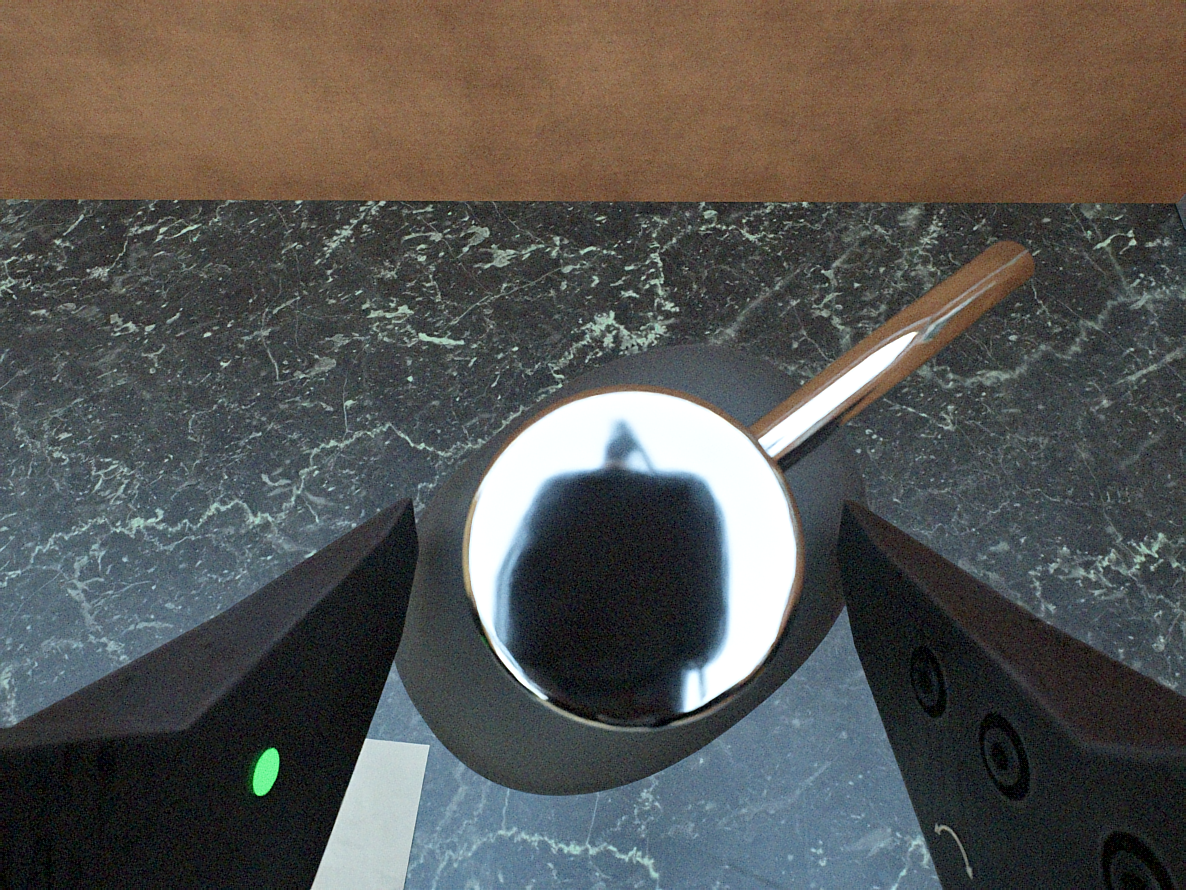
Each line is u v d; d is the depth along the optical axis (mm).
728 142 744
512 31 658
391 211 673
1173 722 72
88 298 645
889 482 541
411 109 735
